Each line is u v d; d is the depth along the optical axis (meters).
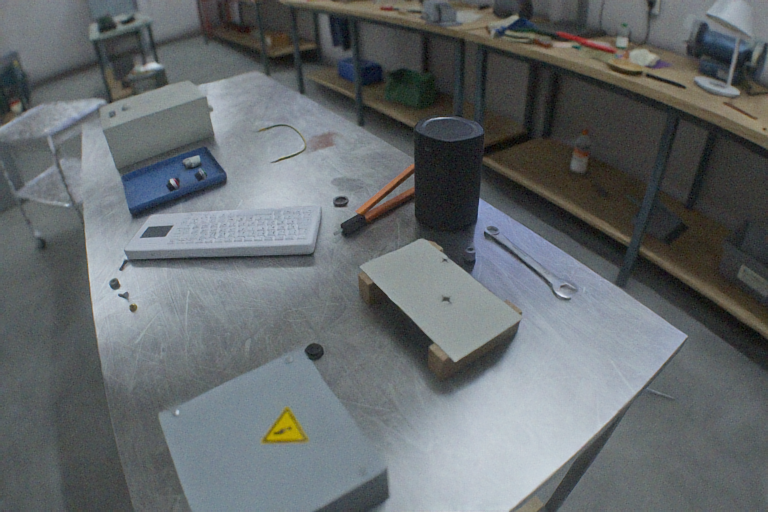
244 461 0.397
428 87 3.079
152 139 1.141
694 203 1.993
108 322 0.661
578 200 2.103
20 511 1.093
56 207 2.713
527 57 1.832
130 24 3.824
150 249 0.776
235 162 1.088
